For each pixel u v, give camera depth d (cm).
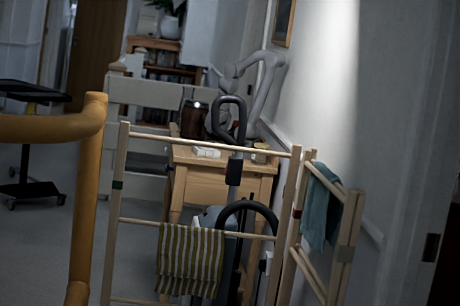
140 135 222.5
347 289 190.1
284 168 295.2
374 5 197.4
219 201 301.7
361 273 180.5
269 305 235.9
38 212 452.1
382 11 189.5
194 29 725.7
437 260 160.5
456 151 154.9
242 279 322.3
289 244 224.0
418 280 160.2
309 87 267.9
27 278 341.7
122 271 374.5
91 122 206.9
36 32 693.4
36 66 726.8
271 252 295.8
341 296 174.7
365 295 174.8
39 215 446.2
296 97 289.1
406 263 158.1
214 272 231.3
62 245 398.6
